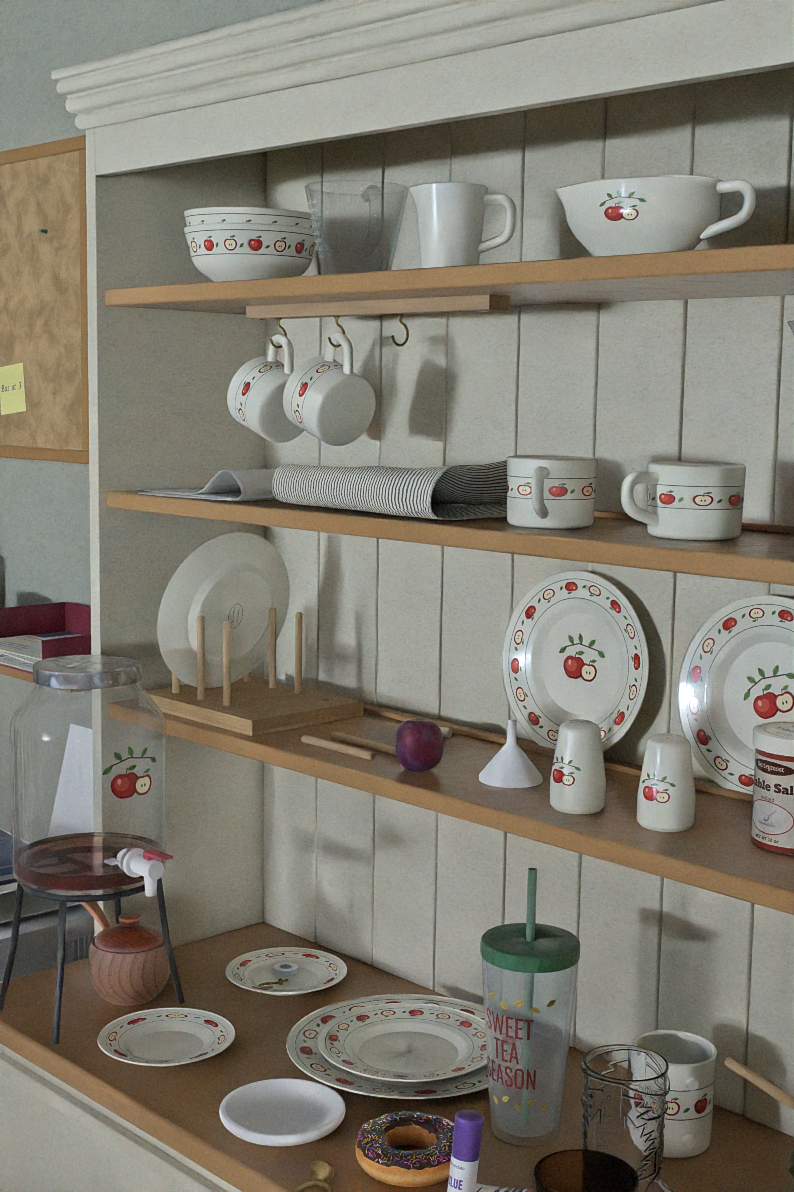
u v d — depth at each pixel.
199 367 1.913
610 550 1.294
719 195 1.324
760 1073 1.523
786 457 1.444
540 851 1.710
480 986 1.795
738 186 1.307
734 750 1.486
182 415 1.903
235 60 1.556
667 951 1.593
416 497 1.461
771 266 1.161
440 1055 1.649
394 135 1.781
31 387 2.390
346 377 1.649
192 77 1.607
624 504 1.319
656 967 1.606
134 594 1.881
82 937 2.052
